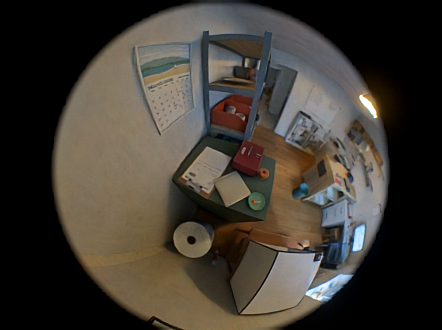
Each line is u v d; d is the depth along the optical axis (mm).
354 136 634
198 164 637
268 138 2438
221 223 1363
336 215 833
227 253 1109
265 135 2499
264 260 318
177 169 631
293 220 1336
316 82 821
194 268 535
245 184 578
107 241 139
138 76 134
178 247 588
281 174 1849
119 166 227
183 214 997
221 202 518
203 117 676
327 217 1072
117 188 231
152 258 379
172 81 269
